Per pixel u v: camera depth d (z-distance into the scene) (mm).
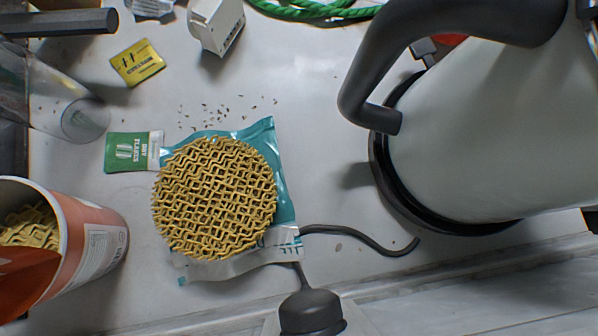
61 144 312
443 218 274
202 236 246
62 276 199
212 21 283
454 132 189
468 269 264
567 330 146
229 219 246
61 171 306
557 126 131
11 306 182
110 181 305
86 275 233
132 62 328
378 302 247
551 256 266
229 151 263
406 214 288
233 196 253
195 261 275
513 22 120
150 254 290
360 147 317
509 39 128
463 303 208
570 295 186
